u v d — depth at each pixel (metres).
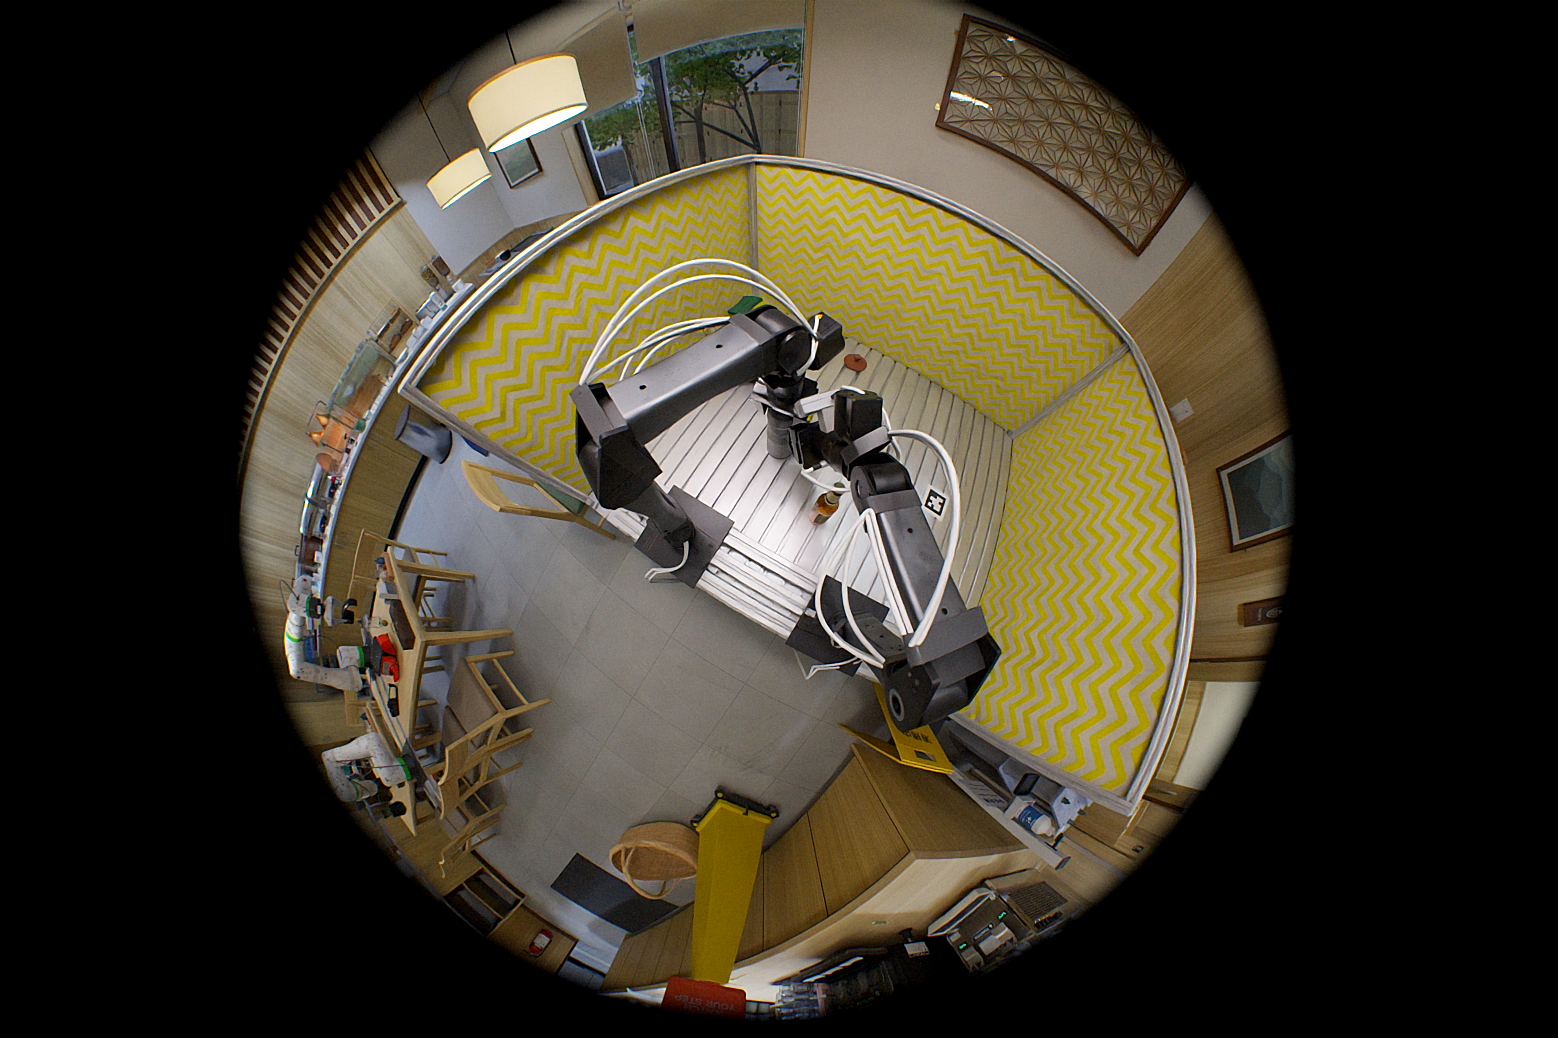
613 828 0.767
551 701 1.066
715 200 0.476
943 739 1.013
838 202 0.481
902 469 0.307
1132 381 0.260
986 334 0.583
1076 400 0.478
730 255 0.680
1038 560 0.474
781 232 0.644
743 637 1.251
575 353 0.460
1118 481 0.290
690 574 0.616
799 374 0.348
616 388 0.231
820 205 0.511
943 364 0.774
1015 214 0.424
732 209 0.543
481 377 0.293
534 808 0.711
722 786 0.947
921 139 0.372
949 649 0.175
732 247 0.661
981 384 0.735
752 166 0.443
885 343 0.848
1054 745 0.177
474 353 0.260
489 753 0.606
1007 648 0.432
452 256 1.032
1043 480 0.561
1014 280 0.400
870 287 0.687
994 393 0.725
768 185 0.502
